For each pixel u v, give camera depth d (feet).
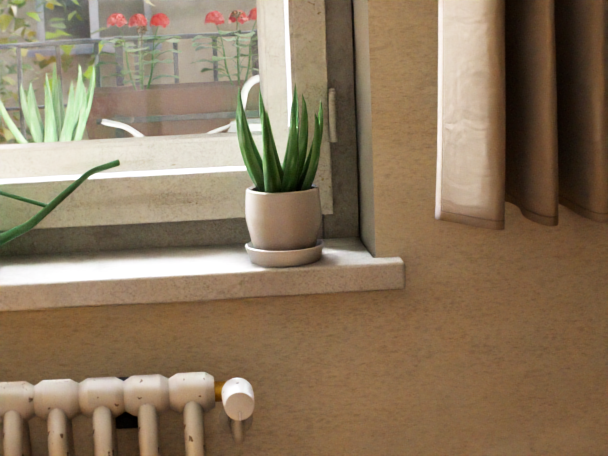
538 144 6.090
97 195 7.032
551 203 6.072
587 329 6.943
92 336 6.745
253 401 6.256
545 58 5.970
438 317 6.869
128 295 6.576
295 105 6.828
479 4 5.970
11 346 6.721
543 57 5.982
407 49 6.641
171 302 6.613
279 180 6.580
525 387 6.966
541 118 6.045
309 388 6.875
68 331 6.731
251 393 6.310
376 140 6.701
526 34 6.120
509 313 6.895
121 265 6.826
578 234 6.858
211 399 6.415
